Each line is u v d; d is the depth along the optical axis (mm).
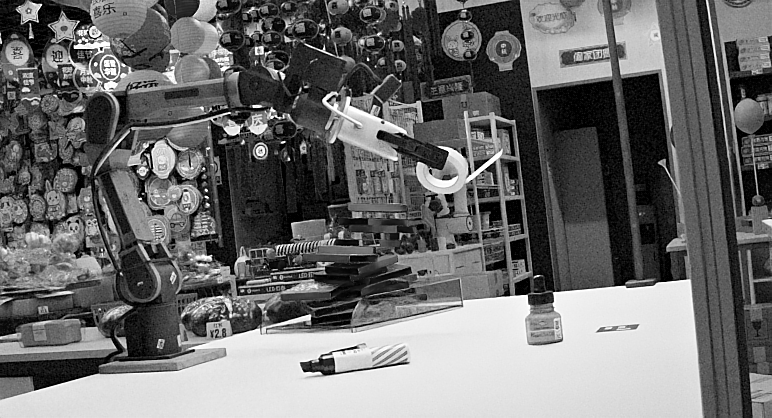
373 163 6728
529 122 8435
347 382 1137
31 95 7407
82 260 6628
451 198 8620
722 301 648
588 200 9395
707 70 647
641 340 1187
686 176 654
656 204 11255
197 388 1216
